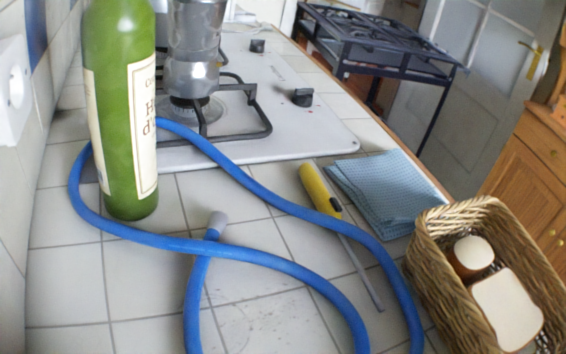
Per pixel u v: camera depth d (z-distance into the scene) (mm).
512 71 1388
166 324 291
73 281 301
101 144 303
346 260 383
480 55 1574
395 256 396
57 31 509
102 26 228
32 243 321
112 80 259
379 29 1644
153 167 354
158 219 386
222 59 737
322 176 491
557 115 1077
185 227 384
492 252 360
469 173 1776
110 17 226
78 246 335
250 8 1585
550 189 1087
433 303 319
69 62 645
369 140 587
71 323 266
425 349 300
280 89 660
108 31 231
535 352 269
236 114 565
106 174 327
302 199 449
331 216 393
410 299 332
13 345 204
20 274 271
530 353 269
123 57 250
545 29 1105
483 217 403
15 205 293
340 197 463
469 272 339
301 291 344
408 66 1637
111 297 299
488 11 1426
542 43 1148
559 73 1110
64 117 509
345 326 317
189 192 427
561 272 1018
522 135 1207
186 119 527
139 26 243
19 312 242
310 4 1845
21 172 324
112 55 245
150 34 260
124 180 331
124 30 235
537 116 1104
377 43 1429
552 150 1044
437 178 2029
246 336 296
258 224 406
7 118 213
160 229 376
